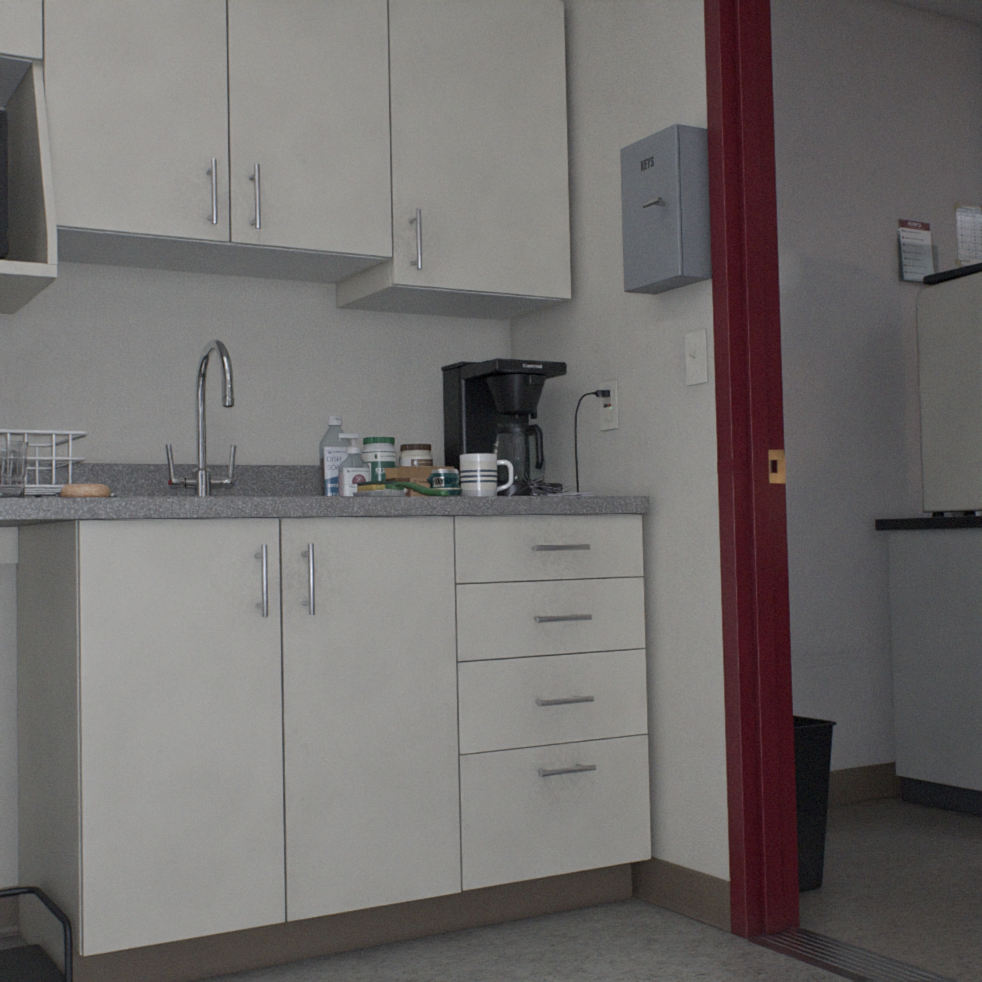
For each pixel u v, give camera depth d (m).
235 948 2.570
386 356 3.365
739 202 2.790
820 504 4.070
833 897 3.005
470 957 2.629
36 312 2.945
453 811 2.729
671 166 2.802
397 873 2.660
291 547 2.582
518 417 3.210
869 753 4.121
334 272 3.160
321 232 2.933
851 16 4.235
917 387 4.302
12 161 2.844
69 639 2.445
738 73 2.793
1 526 2.872
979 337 3.887
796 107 4.099
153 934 2.415
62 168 2.661
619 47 3.117
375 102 3.014
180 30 2.796
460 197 3.112
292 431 3.230
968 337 3.921
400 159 3.039
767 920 2.714
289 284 3.244
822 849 3.081
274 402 3.211
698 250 2.806
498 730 2.790
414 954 2.656
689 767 2.886
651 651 3.005
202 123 2.810
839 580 4.093
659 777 2.979
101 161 2.701
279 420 3.215
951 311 3.976
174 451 3.083
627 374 3.087
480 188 3.140
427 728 2.709
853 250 4.190
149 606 2.440
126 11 2.741
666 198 2.817
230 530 2.523
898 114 4.319
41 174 2.582
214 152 2.820
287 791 2.554
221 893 2.481
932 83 4.406
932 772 3.965
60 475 2.934
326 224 2.940
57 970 2.477
